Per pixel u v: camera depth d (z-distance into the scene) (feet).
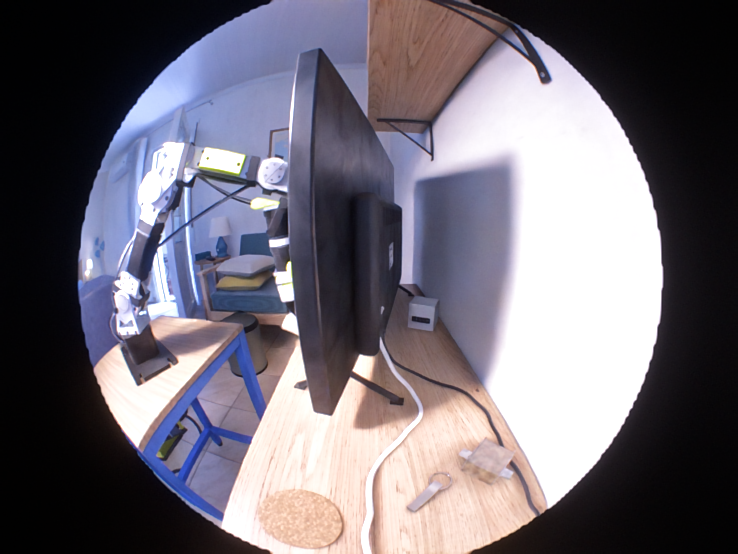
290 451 0.785
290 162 0.621
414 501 0.543
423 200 2.792
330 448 0.828
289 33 3.250
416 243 3.335
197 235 6.859
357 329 1.152
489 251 1.237
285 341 5.563
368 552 0.294
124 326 0.885
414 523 0.448
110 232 6.475
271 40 3.368
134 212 5.949
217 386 3.575
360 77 5.639
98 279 2.523
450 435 0.873
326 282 0.780
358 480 0.666
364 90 5.788
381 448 0.835
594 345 0.454
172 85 3.236
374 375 1.375
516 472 0.561
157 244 1.074
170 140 3.916
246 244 6.407
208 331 1.616
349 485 0.640
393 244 1.640
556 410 0.566
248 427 2.785
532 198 0.790
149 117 4.227
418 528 0.421
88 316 1.344
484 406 1.024
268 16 2.099
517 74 0.604
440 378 1.311
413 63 1.030
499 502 0.448
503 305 1.084
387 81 1.300
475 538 0.290
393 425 0.972
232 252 7.061
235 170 1.069
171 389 0.877
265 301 4.909
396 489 0.619
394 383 1.294
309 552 0.275
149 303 7.297
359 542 0.366
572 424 0.451
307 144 0.597
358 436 0.906
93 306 1.573
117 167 4.994
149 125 4.866
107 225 6.338
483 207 1.269
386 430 0.942
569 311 0.600
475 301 1.437
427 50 0.861
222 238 6.412
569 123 0.446
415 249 3.419
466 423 0.931
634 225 0.281
